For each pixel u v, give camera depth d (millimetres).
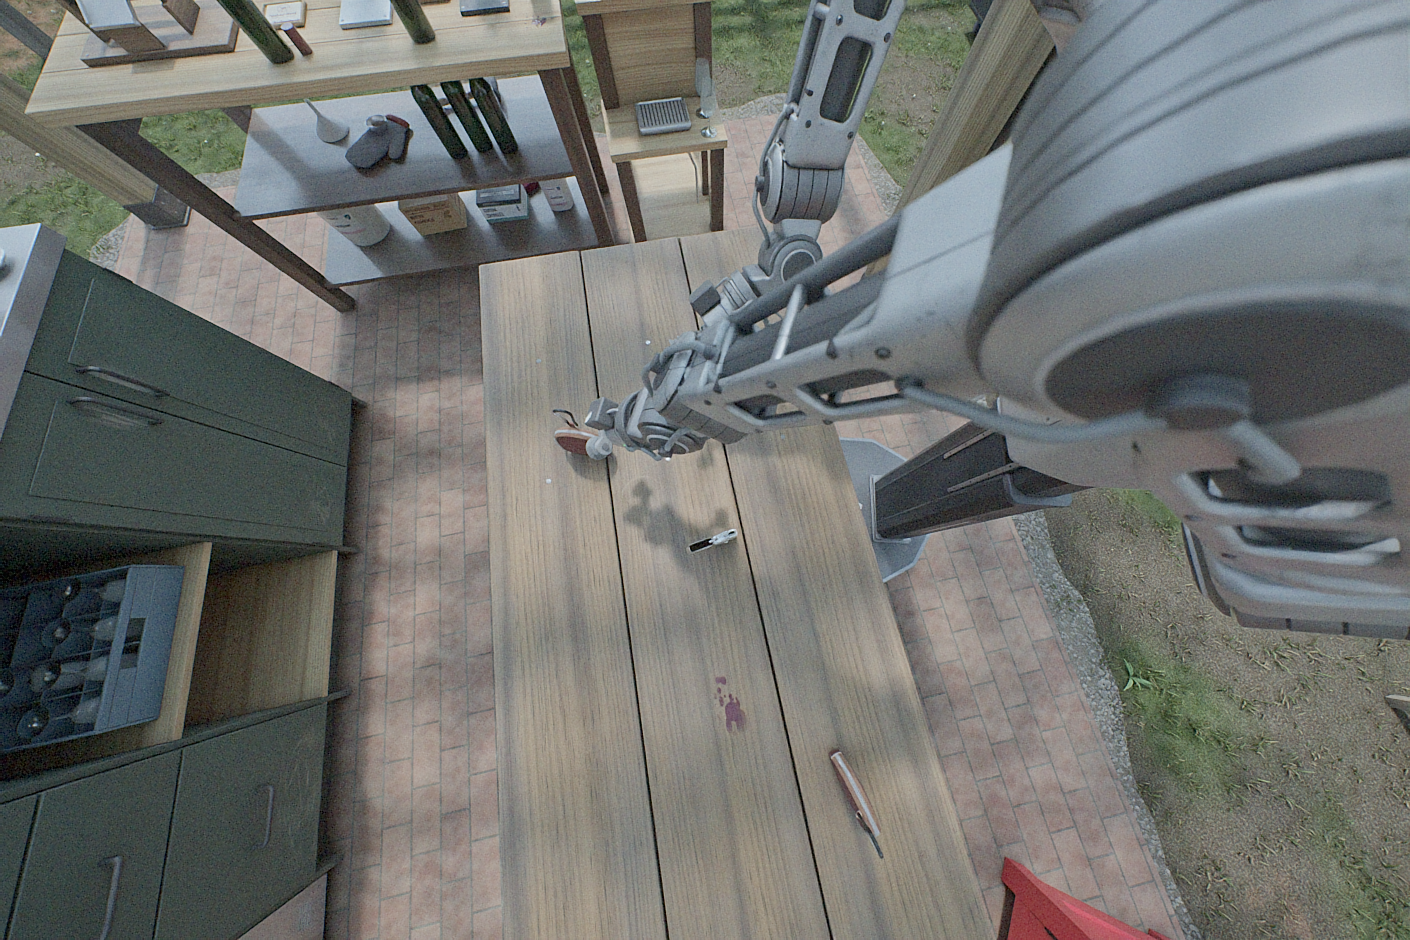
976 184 120
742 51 2467
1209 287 70
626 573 605
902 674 569
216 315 1872
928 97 2369
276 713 1185
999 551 1601
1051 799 1362
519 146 1531
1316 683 1479
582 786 527
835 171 396
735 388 217
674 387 273
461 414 1743
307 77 1098
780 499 641
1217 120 63
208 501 1104
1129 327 81
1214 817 1357
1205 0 71
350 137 1534
